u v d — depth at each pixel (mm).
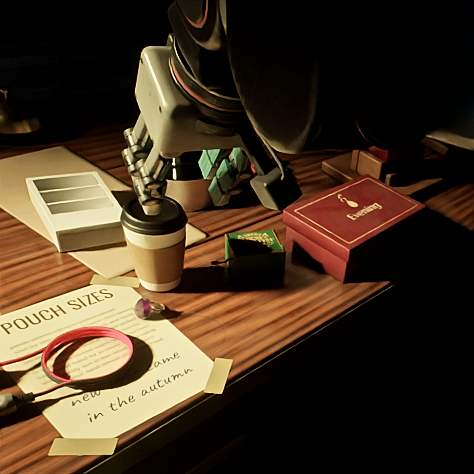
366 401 1298
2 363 572
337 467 1156
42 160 856
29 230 741
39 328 630
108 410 573
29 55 3051
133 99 1057
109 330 632
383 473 1421
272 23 248
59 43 2630
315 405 948
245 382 653
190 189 823
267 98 270
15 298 654
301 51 238
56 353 610
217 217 849
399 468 1511
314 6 226
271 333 698
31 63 2992
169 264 681
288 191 425
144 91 409
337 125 254
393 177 988
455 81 258
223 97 383
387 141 270
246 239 762
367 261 824
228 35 282
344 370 1020
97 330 633
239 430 843
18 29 3257
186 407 597
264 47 259
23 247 716
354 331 1034
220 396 628
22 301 653
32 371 588
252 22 261
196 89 381
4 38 3138
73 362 606
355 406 1205
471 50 247
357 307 775
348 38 235
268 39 255
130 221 637
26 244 721
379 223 821
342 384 994
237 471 831
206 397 615
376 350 1075
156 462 780
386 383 1260
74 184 803
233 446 842
